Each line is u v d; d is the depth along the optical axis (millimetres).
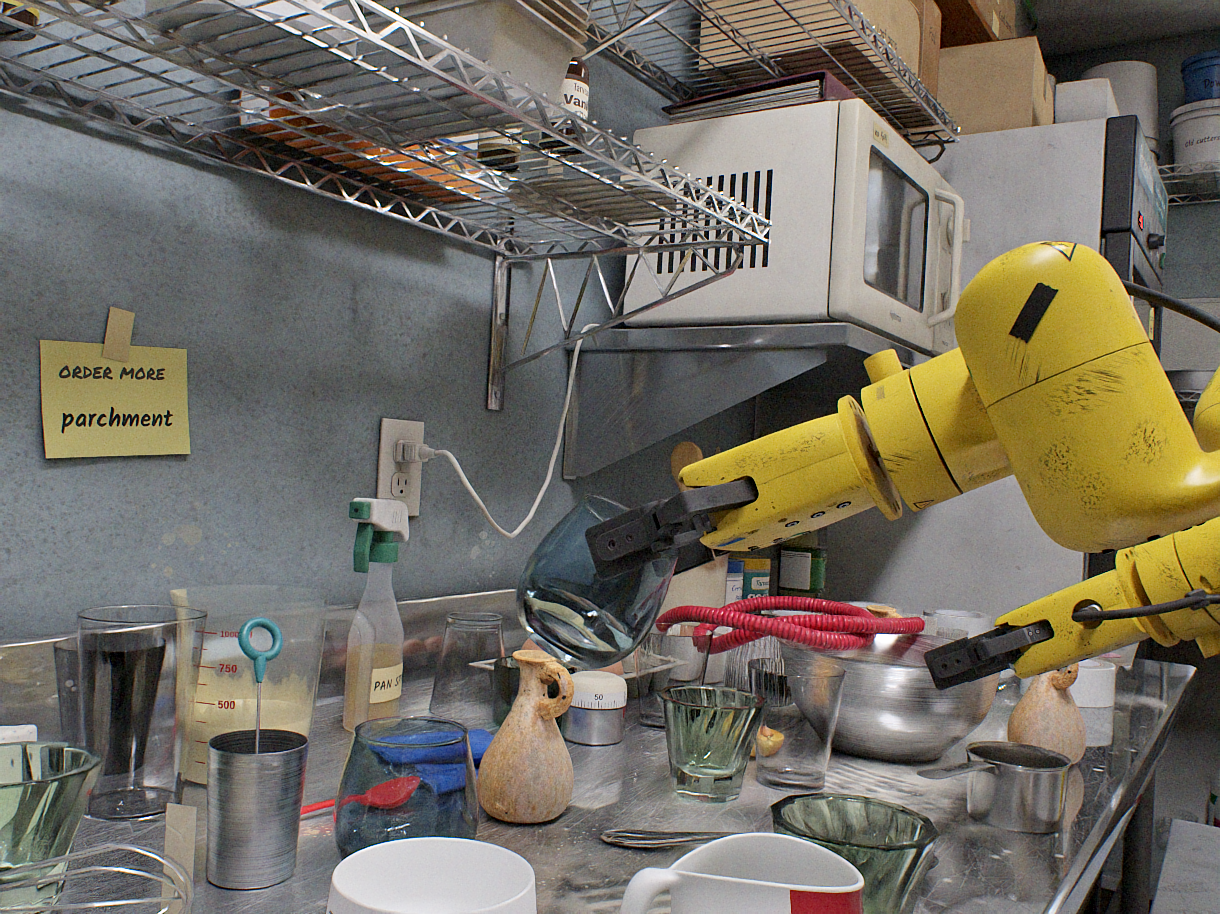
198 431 1015
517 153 1030
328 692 1108
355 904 503
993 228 1960
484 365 1370
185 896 558
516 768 755
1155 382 448
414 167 1142
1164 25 2813
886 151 1414
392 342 1229
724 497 562
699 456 1452
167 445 983
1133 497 437
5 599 869
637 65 1630
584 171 1060
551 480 1505
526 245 1434
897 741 967
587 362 1526
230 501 1050
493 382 1379
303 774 648
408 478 1250
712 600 1496
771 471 566
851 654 1149
